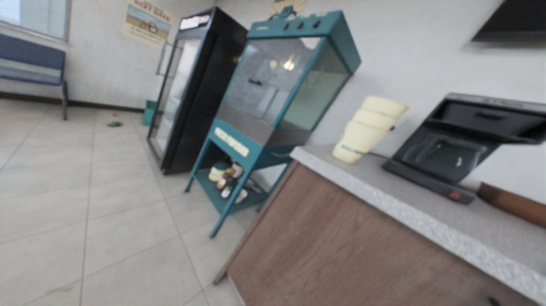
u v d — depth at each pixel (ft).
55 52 4.718
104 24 5.248
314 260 1.232
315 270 1.220
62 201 2.443
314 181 1.294
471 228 0.791
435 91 2.199
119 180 3.184
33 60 4.494
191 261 2.213
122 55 5.935
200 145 3.837
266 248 1.546
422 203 0.921
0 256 1.695
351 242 1.081
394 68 2.527
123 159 3.838
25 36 4.454
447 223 0.757
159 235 2.411
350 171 1.089
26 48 4.348
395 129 2.435
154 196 3.077
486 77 1.923
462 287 0.761
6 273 1.597
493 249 0.650
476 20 2.018
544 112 0.978
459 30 2.106
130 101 6.896
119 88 6.412
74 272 1.753
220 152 4.463
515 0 1.672
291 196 1.420
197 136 3.628
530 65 1.736
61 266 1.766
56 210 2.295
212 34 2.648
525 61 1.758
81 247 1.981
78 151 3.614
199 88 3.032
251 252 1.669
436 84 2.199
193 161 3.982
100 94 6.142
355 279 1.046
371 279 0.991
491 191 1.513
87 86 5.792
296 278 1.315
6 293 1.483
